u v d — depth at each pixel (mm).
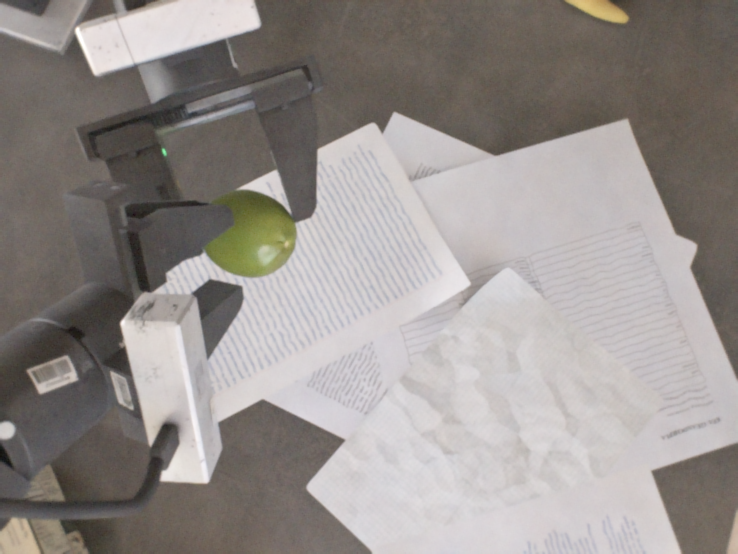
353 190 747
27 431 286
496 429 689
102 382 320
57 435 301
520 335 711
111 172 423
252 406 697
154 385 303
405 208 741
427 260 729
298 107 436
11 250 734
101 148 414
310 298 720
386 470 681
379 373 703
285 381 701
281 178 439
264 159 757
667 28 794
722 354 708
